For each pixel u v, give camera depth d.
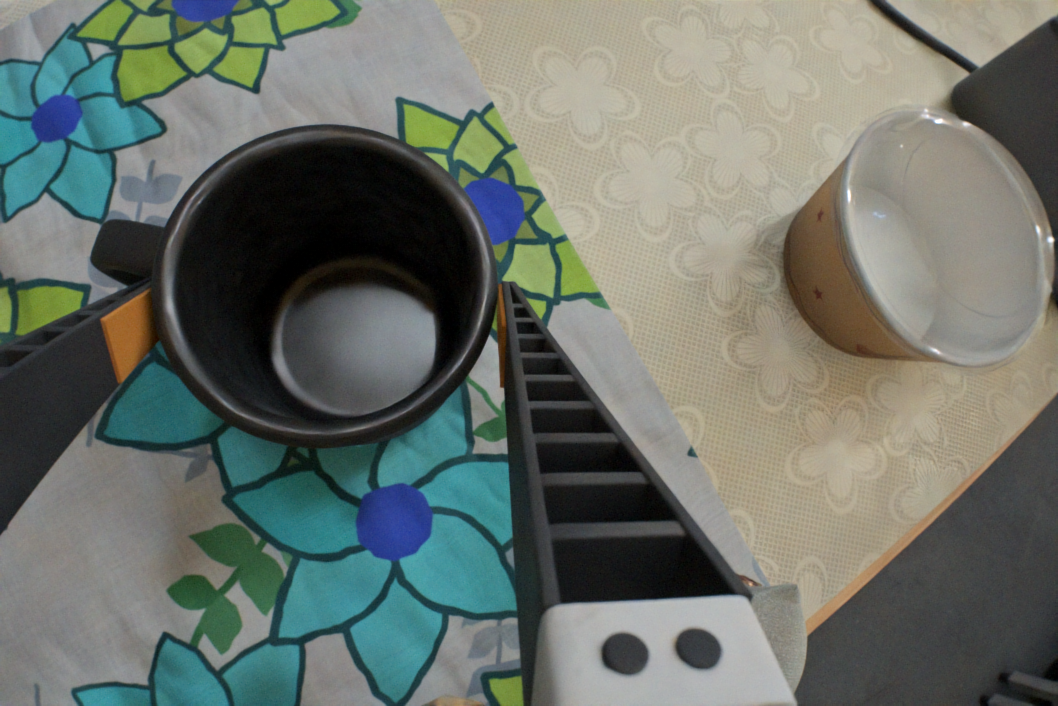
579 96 0.279
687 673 0.051
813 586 0.258
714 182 0.287
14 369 0.094
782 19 0.318
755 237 0.286
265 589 0.211
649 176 0.279
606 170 0.275
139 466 0.209
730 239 0.282
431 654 0.219
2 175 0.215
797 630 0.164
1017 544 1.476
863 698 1.298
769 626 0.162
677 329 0.267
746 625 0.056
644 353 0.262
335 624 0.214
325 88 0.252
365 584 0.219
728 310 0.275
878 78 0.326
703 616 0.056
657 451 0.253
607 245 0.268
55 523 0.198
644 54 0.292
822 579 0.260
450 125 0.261
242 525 0.213
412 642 0.218
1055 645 1.451
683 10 0.304
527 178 0.265
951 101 0.338
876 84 0.325
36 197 0.217
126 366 0.130
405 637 0.218
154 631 0.199
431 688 0.217
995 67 0.295
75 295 0.214
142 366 0.216
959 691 1.357
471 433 0.238
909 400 0.288
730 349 0.271
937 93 0.336
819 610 0.259
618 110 0.283
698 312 0.271
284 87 0.248
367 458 0.228
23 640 0.187
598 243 0.267
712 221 0.282
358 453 0.227
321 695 0.208
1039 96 0.279
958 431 0.292
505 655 0.225
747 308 0.277
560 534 0.067
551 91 0.277
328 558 0.218
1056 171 0.288
